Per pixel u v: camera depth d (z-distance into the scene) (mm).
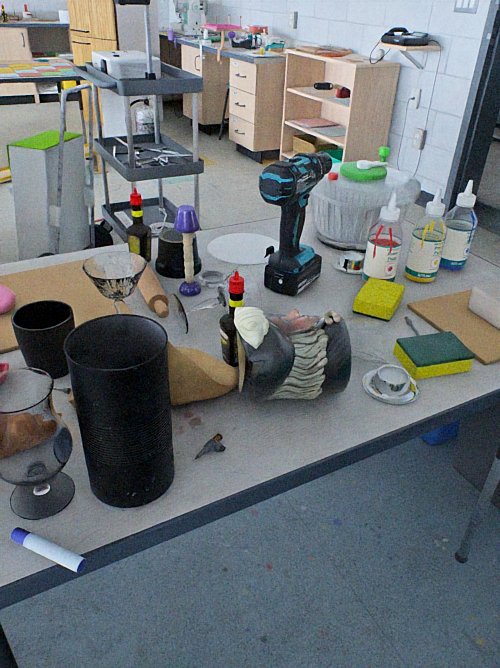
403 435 746
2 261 2668
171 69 2562
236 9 5006
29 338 746
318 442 712
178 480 650
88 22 4619
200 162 2470
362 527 1437
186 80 2258
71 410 746
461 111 3114
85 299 983
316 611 1241
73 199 2443
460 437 1552
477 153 3224
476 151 3211
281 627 1207
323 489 1540
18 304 960
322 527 1432
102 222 2954
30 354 765
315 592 1279
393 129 3616
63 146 2155
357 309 984
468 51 2983
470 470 1556
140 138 2858
